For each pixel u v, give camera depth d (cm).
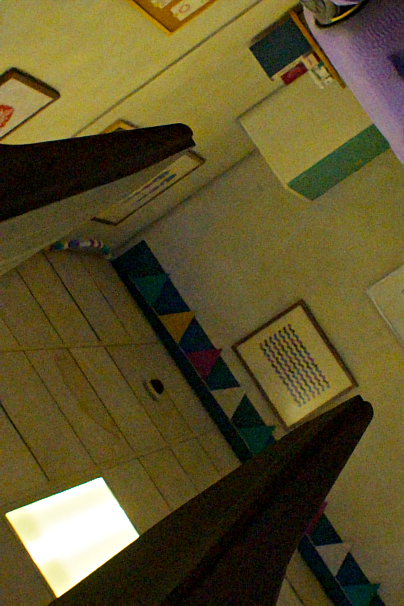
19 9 447.3
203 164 788.2
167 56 578.1
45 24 471.0
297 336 825.4
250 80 687.5
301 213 827.2
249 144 811.2
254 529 14.0
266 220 831.4
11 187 13.7
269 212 831.1
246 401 832.9
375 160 818.5
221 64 634.0
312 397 823.2
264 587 13.7
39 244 16.1
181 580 13.1
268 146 735.2
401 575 813.3
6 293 633.2
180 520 15.8
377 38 249.4
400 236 815.1
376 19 249.5
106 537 556.3
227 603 13.2
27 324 633.0
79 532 533.7
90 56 524.3
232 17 582.6
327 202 824.1
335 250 822.8
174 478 689.2
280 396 827.1
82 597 15.4
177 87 625.7
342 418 15.8
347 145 726.9
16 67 490.3
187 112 672.2
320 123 729.7
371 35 249.5
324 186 798.5
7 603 439.8
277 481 14.6
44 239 16.0
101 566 16.4
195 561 13.4
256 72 680.9
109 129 616.9
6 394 553.4
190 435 766.5
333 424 15.7
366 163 813.0
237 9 577.0
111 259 850.8
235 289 834.9
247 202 833.9
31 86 509.1
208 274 838.4
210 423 826.3
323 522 822.9
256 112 736.7
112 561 16.2
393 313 814.3
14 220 13.8
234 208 835.5
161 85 608.9
